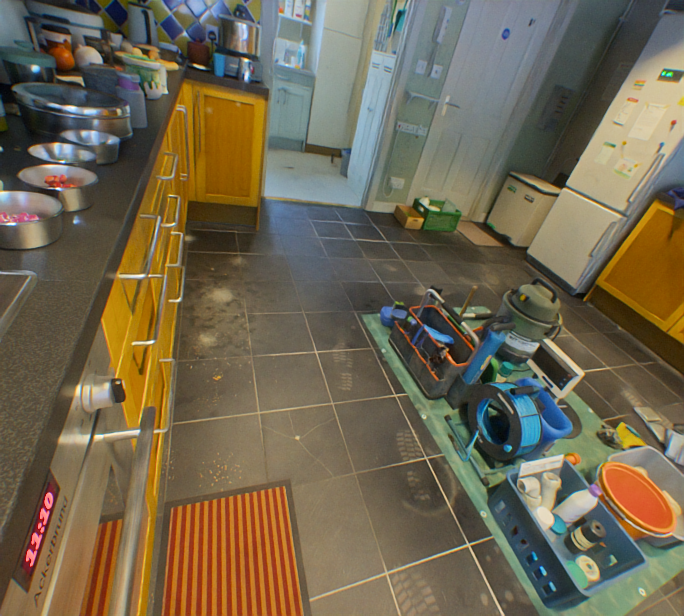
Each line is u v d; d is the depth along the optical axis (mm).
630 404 1924
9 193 434
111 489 487
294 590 939
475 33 2854
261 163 2281
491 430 1466
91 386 383
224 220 2494
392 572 1030
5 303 337
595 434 1676
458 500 1254
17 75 787
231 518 1040
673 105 2222
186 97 1945
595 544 1170
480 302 2459
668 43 2242
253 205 2432
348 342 1800
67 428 339
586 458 1543
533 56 3105
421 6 2524
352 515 1131
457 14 2639
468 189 3774
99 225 492
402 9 3370
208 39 2252
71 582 344
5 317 324
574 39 3031
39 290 368
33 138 682
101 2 2032
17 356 302
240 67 1959
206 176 2229
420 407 1558
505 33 2914
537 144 3572
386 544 1086
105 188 585
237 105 2048
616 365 2209
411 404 1563
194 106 1981
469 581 1057
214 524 1018
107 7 2051
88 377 387
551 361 1212
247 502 1085
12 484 228
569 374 1120
